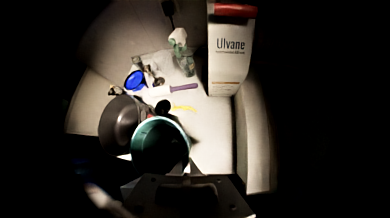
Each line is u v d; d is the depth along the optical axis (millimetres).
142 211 50
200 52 477
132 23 299
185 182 90
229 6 115
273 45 222
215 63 221
